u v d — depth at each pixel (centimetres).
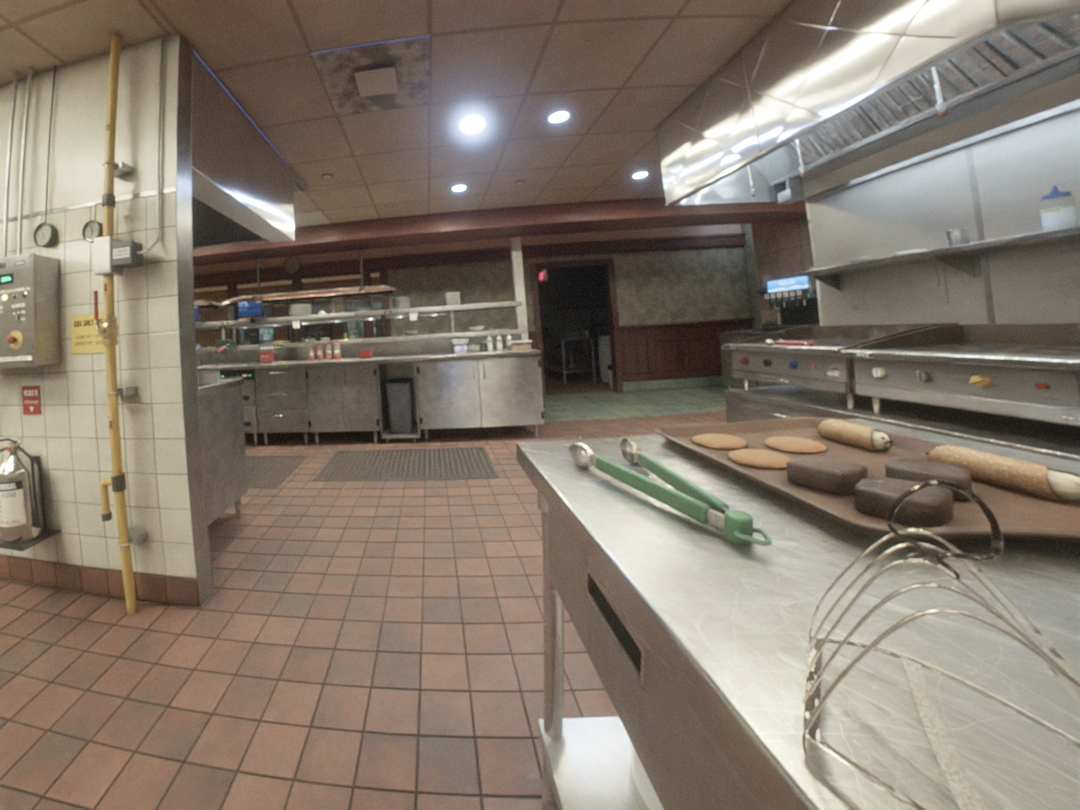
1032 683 18.3
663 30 177.4
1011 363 110.6
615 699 38.0
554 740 70.1
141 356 166.3
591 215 451.5
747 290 600.2
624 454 64.3
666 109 251.4
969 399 125.0
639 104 246.2
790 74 160.3
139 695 112.6
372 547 206.6
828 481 41.3
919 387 141.8
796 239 462.6
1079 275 137.5
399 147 301.4
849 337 226.4
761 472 50.5
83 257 171.8
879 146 193.4
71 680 116.5
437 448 385.9
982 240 162.2
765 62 173.0
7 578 174.0
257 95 223.0
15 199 178.8
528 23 175.9
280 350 511.7
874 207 213.1
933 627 21.7
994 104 149.2
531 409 394.8
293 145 287.3
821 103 147.5
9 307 161.0
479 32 182.0
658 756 29.0
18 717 100.6
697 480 51.8
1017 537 28.6
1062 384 104.3
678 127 251.8
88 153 173.3
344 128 268.4
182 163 171.5
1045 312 145.4
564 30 180.3
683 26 173.5
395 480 305.8
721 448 61.6
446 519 234.0
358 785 85.6
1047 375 106.7
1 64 168.0
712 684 21.0
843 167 224.9
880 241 211.7
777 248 495.3
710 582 30.4
